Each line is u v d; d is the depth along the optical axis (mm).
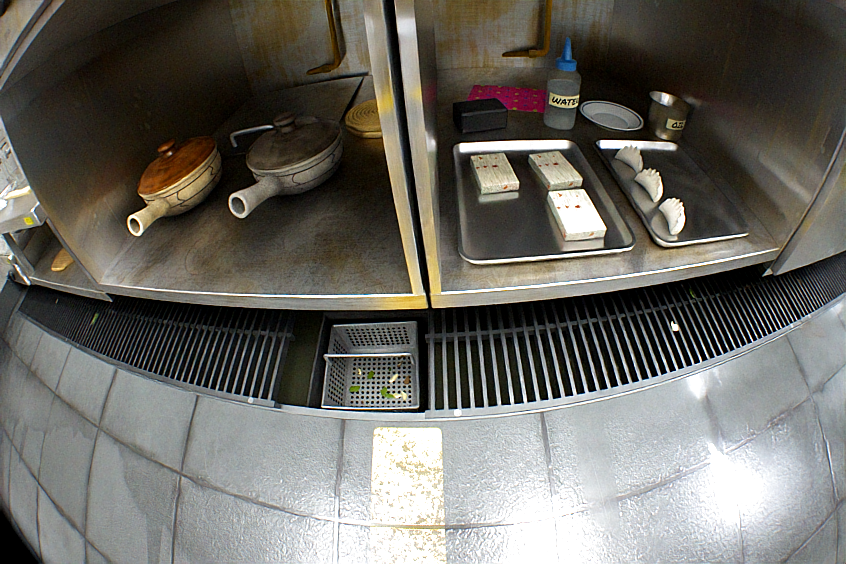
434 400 451
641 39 713
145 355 473
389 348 745
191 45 613
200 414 399
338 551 270
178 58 574
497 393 454
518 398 547
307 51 889
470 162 536
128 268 392
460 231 400
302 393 558
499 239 412
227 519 272
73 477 184
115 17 293
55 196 265
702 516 241
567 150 561
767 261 402
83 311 524
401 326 697
